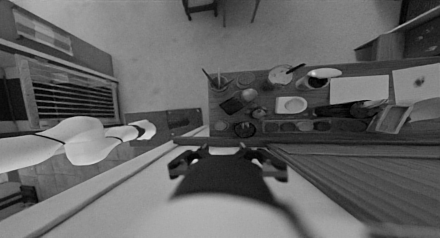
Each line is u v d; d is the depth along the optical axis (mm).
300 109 448
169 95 1481
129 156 1685
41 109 1167
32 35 875
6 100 1081
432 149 303
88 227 127
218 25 1297
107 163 1761
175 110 1479
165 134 734
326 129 433
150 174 241
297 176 222
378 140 357
